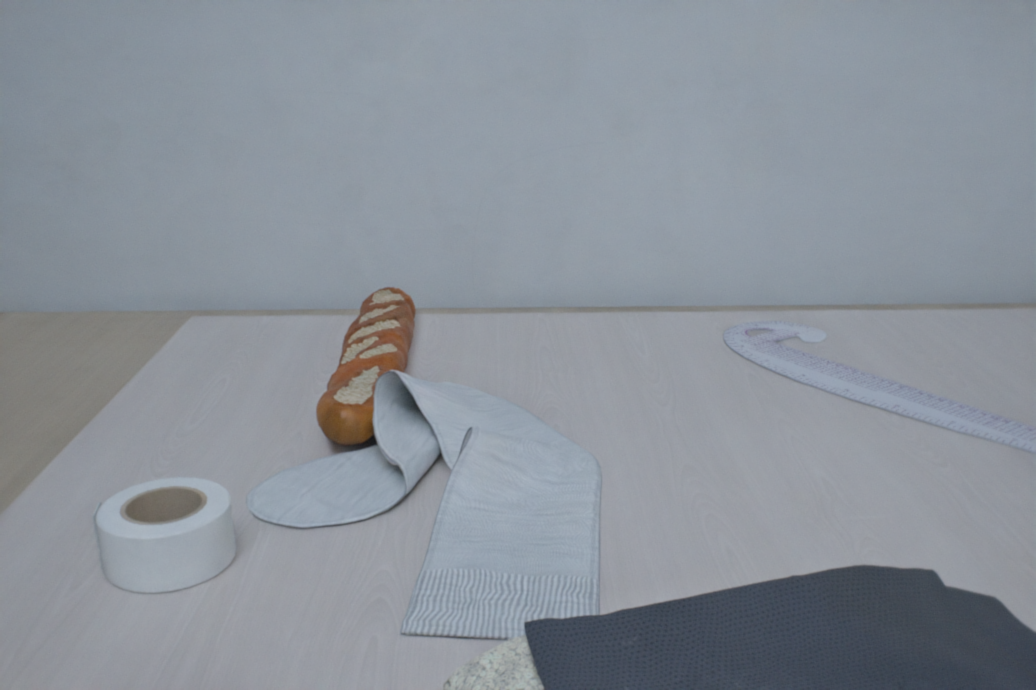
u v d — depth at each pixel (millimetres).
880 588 339
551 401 580
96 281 770
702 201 761
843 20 721
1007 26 725
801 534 432
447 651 355
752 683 299
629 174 753
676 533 434
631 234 767
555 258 772
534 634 310
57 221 755
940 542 425
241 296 776
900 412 558
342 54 721
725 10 717
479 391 583
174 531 385
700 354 657
